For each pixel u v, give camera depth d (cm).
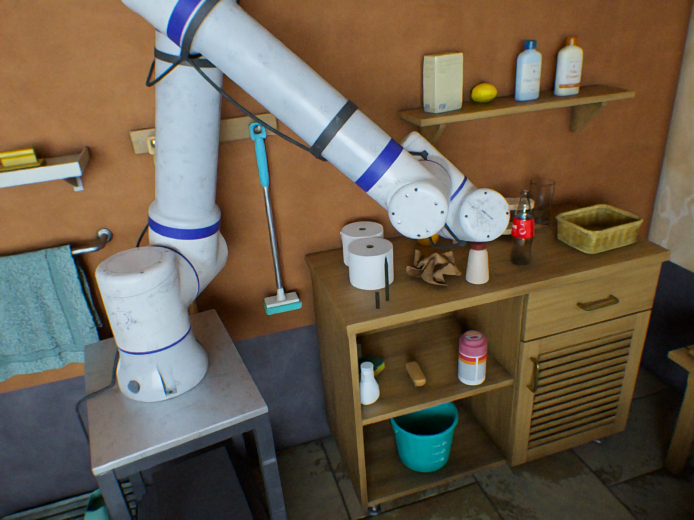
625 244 153.8
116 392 114.8
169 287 106.2
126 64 129.9
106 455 98.2
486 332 168.9
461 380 157.1
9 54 122.0
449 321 187.0
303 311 174.0
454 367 163.9
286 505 172.9
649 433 188.4
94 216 142.5
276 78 82.9
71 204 139.5
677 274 195.7
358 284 142.9
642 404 201.7
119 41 127.5
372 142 85.3
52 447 167.6
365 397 149.8
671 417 194.3
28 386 156.9
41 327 139.6
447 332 181.0
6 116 126.9
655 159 190.9
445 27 149.1
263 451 111.5
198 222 114.4
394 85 151.7
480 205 97.6
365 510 169.0
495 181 174.9
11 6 118.3
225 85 138.6
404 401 151.8
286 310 160.6
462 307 135.3
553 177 181.0
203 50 84.2
